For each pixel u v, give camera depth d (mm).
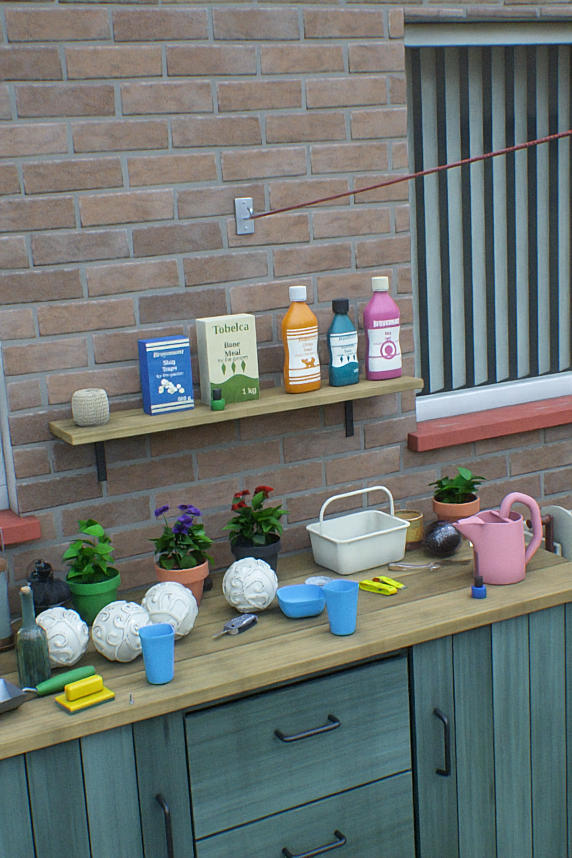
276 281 2778
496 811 2636
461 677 2524
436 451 3074
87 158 2524
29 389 2550
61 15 2447
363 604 2573
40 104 2458
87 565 2539
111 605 2351
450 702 2522
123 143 2552
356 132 2805
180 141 2610
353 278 2872
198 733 2250
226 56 2625
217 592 2696
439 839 2572
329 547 2766
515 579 2640
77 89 2488
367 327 2796
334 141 2786
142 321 2642
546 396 3323
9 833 2107
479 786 2600
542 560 2780
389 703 2447
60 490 2619
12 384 2532
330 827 2432
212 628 2490
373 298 2794
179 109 2596
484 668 2549
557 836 2735
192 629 2491
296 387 2713
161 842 2253
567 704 2679
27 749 2071
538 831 2704
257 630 2465
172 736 2225
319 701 2366
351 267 2866
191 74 2595
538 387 3305
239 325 2631
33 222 2491
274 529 2693
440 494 2972
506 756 2621
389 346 2812
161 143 2591
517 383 3290
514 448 3192
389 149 2858
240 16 2624
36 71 2442
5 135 2437
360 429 2957
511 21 3054
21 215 2477
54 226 2513
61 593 2417
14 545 2594
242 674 2259
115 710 2142
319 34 2719
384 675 2429
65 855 2165
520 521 2631
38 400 2564
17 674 2321
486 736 2585
